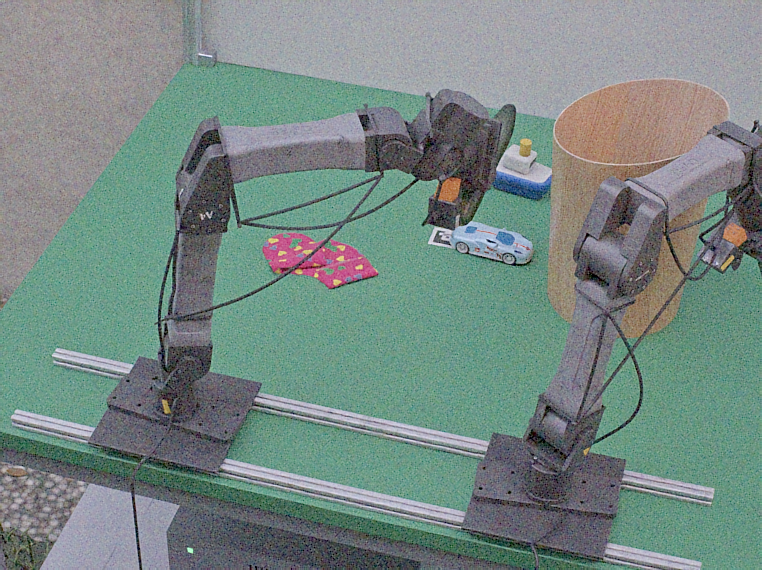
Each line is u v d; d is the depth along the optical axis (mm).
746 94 2861
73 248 2649
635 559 2113
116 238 2674
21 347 2447
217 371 2418
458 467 2270
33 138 3512
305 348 2466
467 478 2253
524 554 2147
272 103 3022
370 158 2061
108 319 2507
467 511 2167
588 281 2019
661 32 2836
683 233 2392
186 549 2744
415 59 3015
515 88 2992
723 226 2090
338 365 2437
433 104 2079
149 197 2770
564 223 2428
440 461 2279
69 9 3276
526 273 2630
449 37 2966
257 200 2771
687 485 2223
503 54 2955
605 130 2533
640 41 2859
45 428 2285
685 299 2588
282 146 2034
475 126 2071
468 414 2358
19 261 3752
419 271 2626
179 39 3247
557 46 2913
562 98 2976
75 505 3308
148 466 2254
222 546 2712
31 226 3673
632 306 2460
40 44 3351
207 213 2047
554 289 2534
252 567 2723
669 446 2314
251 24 3069
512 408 2371
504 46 2944
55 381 2388
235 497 2240
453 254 2665
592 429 2129
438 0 2925
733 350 2489
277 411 2340
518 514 2164
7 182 3612
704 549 2154
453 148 2091
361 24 3001
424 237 2700
